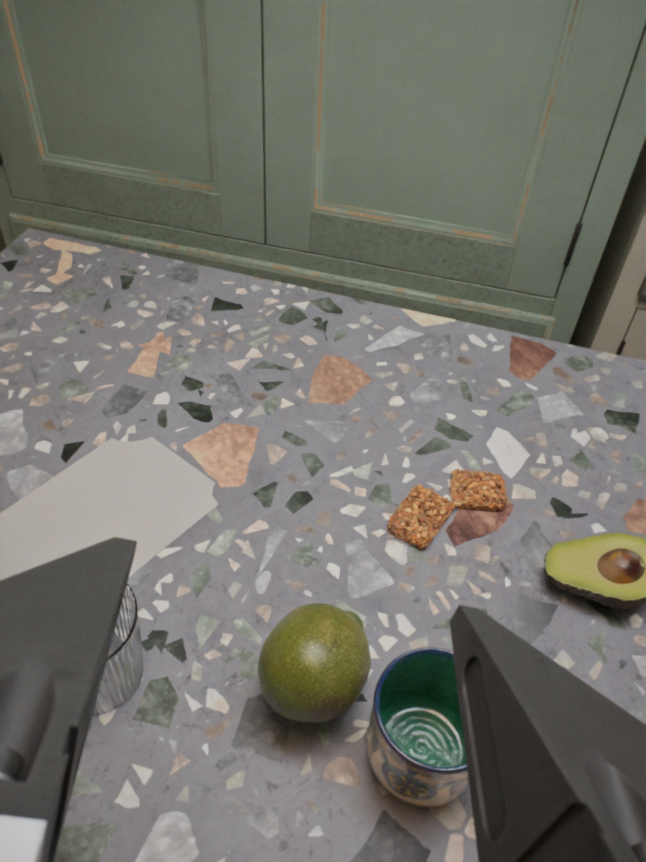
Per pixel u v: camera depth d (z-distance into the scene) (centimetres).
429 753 54.0
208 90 97.1
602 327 109.5
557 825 9.5
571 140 88.2
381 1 84.3
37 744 7.9
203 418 79.2
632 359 88.7
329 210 104.2
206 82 96.5
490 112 89.5
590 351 89.5
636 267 101.4
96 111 104.5
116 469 73.6
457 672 13.3
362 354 87.6
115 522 69.0
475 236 100.6
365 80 91.0
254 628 61.9
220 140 101.1
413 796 49.6
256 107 96.3
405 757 46.1
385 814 52.1
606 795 9.6
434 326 92.0
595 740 10.5
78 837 50.4
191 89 98.2
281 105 95.2
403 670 52.1
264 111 96.5
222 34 91.0
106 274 97.4
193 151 104.6
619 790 9.7
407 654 50.9
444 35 84.9
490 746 11.7
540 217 96.0
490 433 79.1
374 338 89.9
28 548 66.6
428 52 86.7
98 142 107.9
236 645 60.8
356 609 63.5
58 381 82.5
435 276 106.9
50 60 101.0
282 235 109.1
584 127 86.7
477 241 100.9
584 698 11.6
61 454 74.9
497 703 11.6
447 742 54.6
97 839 50.4
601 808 9.0
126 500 70.9
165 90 99.3
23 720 8.2
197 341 88.3
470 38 84.4
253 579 65.3
